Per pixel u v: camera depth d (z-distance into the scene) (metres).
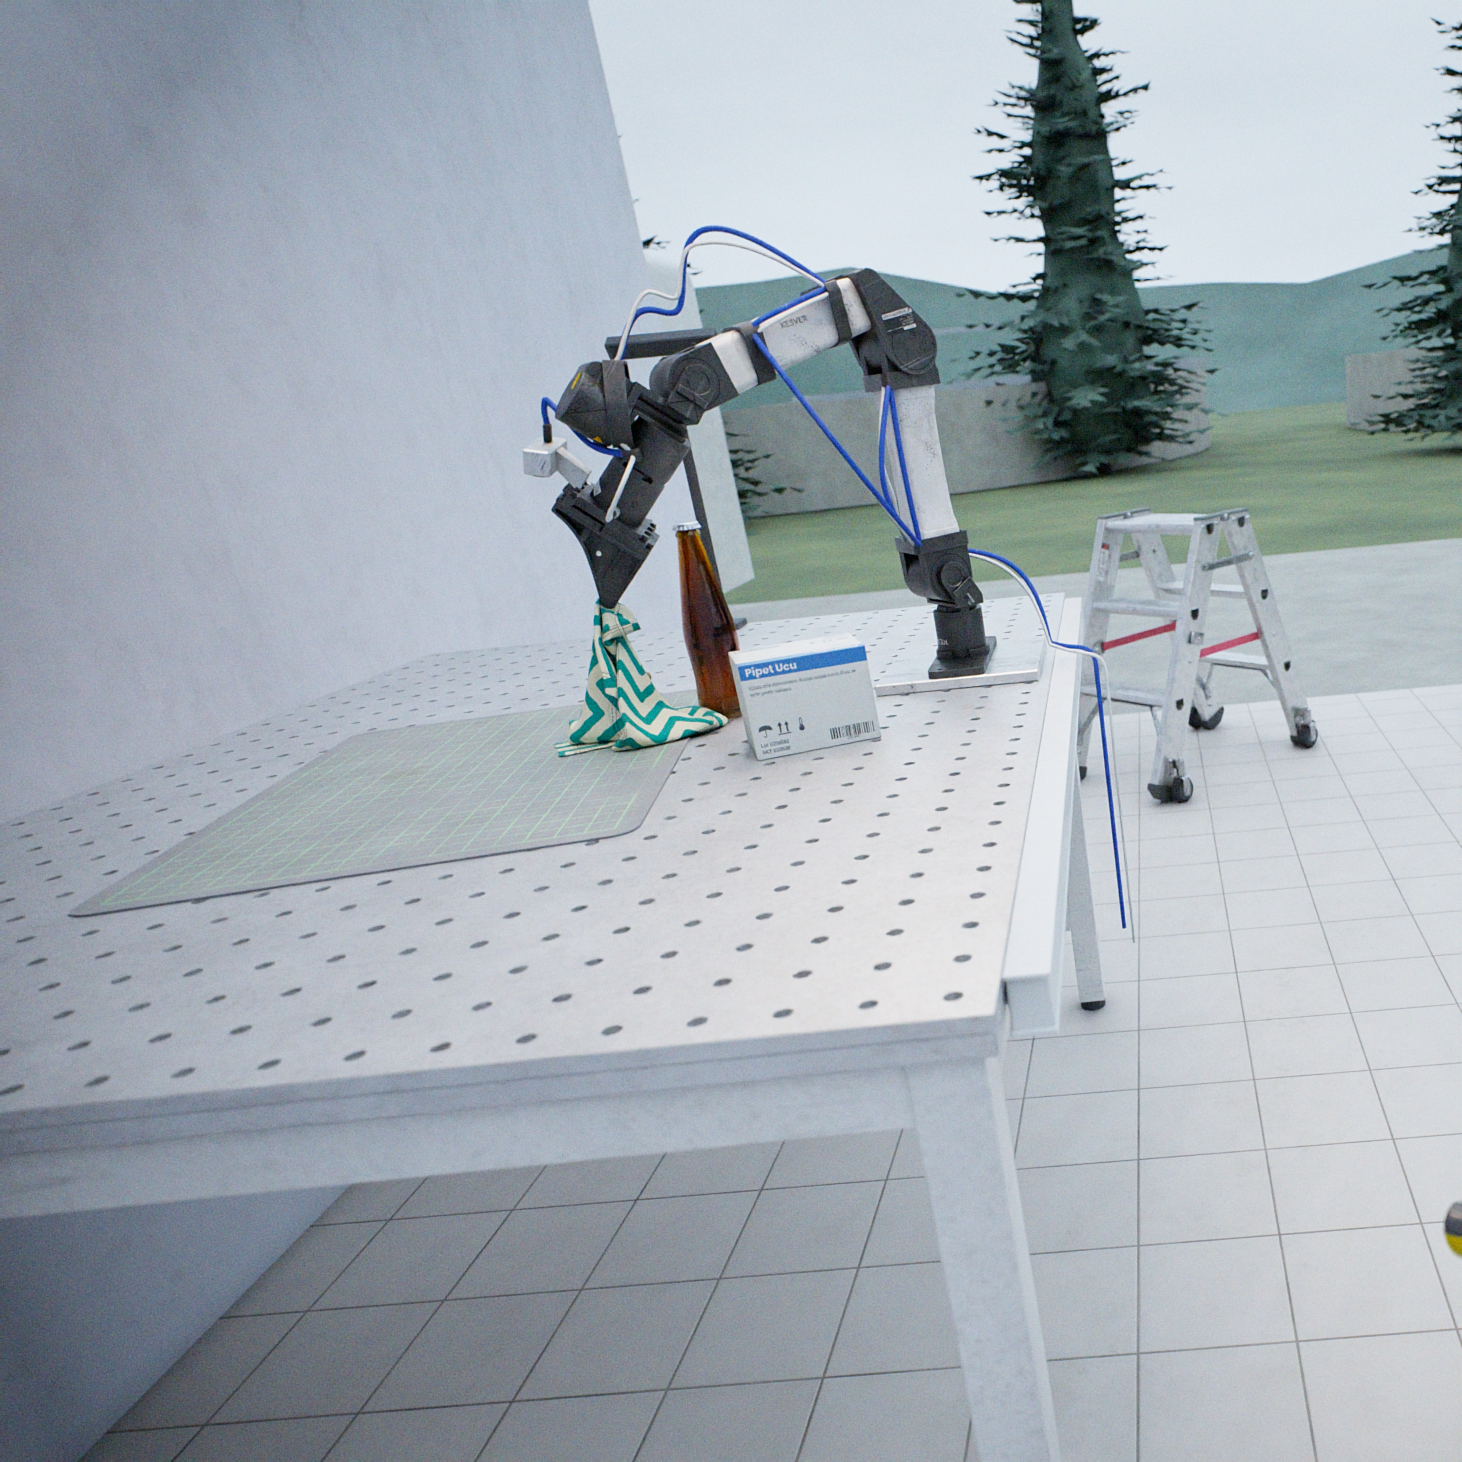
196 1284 1.671
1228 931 2.594
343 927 0.893
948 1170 0.728
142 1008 0.797
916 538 1.406
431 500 2.375
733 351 1.248
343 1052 0.704
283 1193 1.842
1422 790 3.329
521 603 2.677
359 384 2.186
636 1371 1.534
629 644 1.329
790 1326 1.585
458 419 2.493
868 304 1.311
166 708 1.704
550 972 0.784
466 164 2.607
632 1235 1.795
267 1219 1.806
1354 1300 1.538
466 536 2.485
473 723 1.505
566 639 2.865
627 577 1.296
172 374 1.765
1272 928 2.589
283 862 1.045
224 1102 0.677
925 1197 1.818
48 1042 0.753
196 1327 1.665
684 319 6.350
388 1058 0.692
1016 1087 2.084
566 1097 0.687
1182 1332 1.513
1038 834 0.956
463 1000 0.756
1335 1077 2.024
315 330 2.081
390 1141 0.704
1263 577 3.528
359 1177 0.712
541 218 2.921
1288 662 3.705
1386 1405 1.379
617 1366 1.545
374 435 2.216
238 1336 1.663
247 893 0.984
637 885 0.920
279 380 1.984
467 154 2.614
